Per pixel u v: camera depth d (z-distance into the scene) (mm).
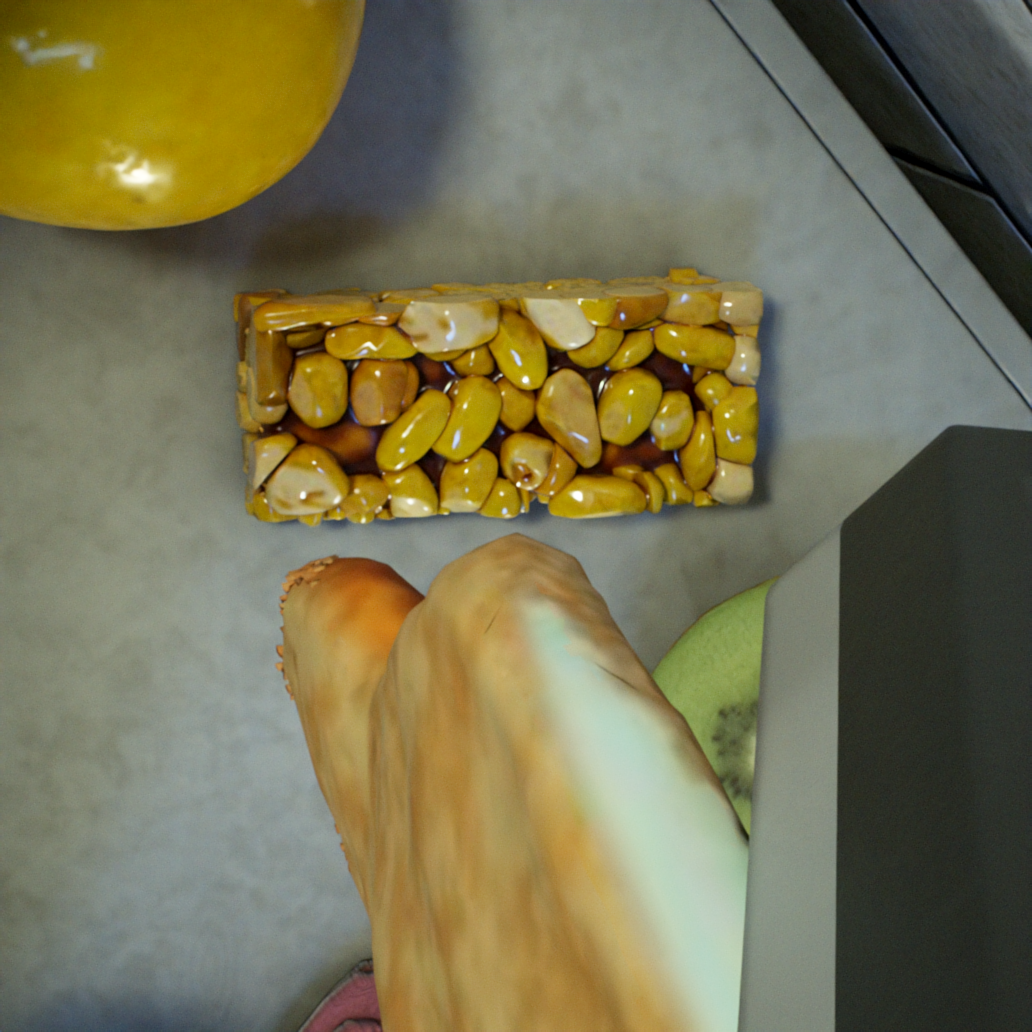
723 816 53
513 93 356
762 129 372
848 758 51
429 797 63
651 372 367
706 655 375
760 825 52
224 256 350
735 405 366
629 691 55
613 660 56
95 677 368
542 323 353
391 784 70
